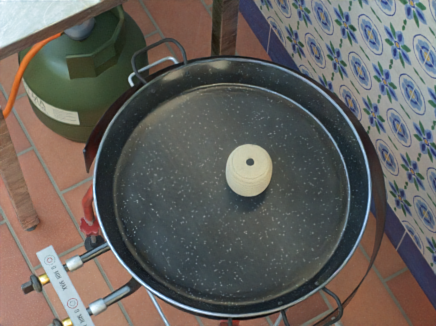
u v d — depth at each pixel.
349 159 1.946
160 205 1.916
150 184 1.930
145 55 2.629
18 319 2.621
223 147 1.961
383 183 1.958
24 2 1.979
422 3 1.989
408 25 2.081
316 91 1.965
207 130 1.972
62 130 2.690
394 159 2.449
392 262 2.692
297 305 2.646
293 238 1.901
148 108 1.976
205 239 1.895
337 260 1.865
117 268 2.673
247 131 1.974
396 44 2.167
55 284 1.943
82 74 2.519
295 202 1.926
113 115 2.033
